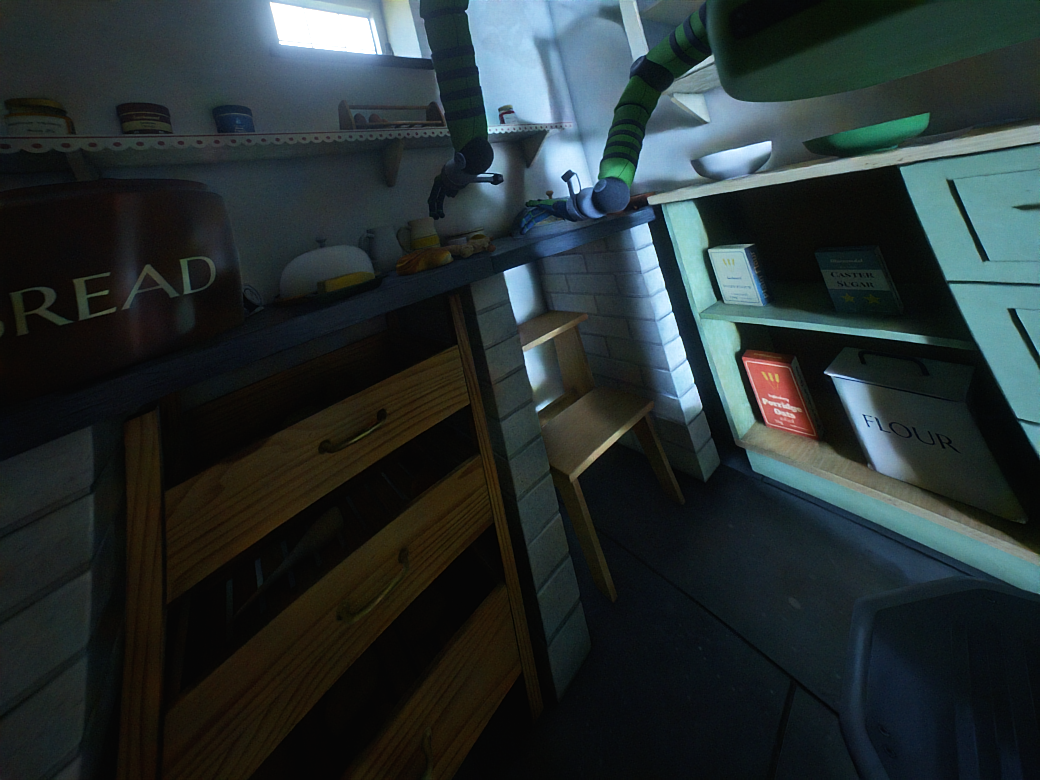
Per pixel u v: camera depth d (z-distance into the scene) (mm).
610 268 1345
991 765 509
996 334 809
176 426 891
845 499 1072
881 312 1007
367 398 722
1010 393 814
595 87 1875
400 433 743
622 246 1294
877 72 520
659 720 775
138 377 535
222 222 713
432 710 706
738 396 1242
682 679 816
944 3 285
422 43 1533
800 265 1343
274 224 1111
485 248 1035
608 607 941
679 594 940
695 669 825
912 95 1129
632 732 769
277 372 1051
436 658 728
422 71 1506
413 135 1208
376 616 678
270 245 1096
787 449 1137
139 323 574
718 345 1245
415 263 896
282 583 818
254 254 1071
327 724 790
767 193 1380
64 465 517
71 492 517
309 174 1190
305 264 884
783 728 755
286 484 636
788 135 1325
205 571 578
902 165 851
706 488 1187
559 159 1864
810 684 793
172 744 551
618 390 1298
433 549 743
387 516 1069
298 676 618
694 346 1675
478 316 870
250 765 585
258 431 947
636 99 912
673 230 1243
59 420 499
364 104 1339
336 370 1058
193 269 632
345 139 1103
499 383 868
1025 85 1020
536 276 1632
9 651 489
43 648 499
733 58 341
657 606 926
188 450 768
